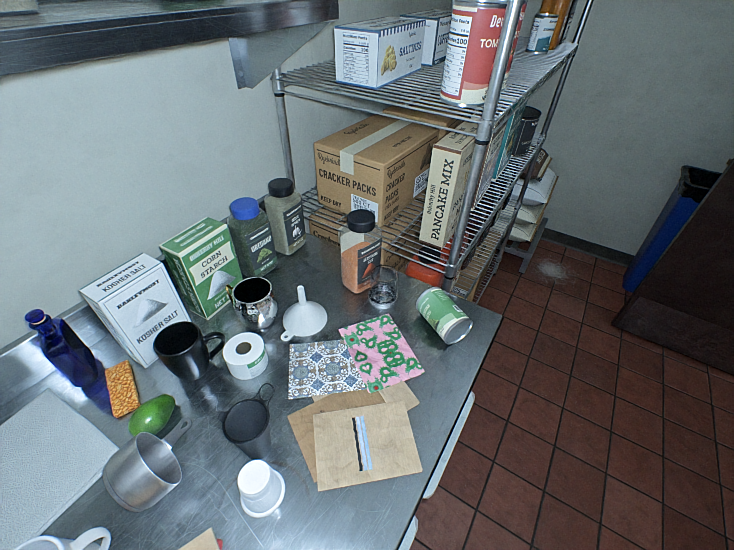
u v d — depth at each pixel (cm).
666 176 201.6
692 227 152.6
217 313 83.3
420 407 66.9
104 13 39.2
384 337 79.0
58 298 70.0
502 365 180.3
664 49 172.9
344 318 83.1
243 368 67.8
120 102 66.4
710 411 163.3
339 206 111.0
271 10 53.3
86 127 63.3
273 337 78.4
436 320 76.3
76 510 52.9
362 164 96.3
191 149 82.5
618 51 182.7
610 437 153.8
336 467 58.4
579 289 224.1
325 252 101.5
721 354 174.1
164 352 67.3
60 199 64.1
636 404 165.5
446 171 84.1
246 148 96.1
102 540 50.3
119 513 52.8
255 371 69.9
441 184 86.8
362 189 101.4
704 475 142.2
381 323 82.0
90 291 60.2
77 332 71.7
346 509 54.1
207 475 57.2
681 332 179.6
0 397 63.9
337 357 74.7
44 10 41.2
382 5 122.3
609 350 188.9
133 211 76.4
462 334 78.1
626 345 191.5
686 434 155.0
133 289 63.0
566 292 221.8
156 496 50.0
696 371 179.7
